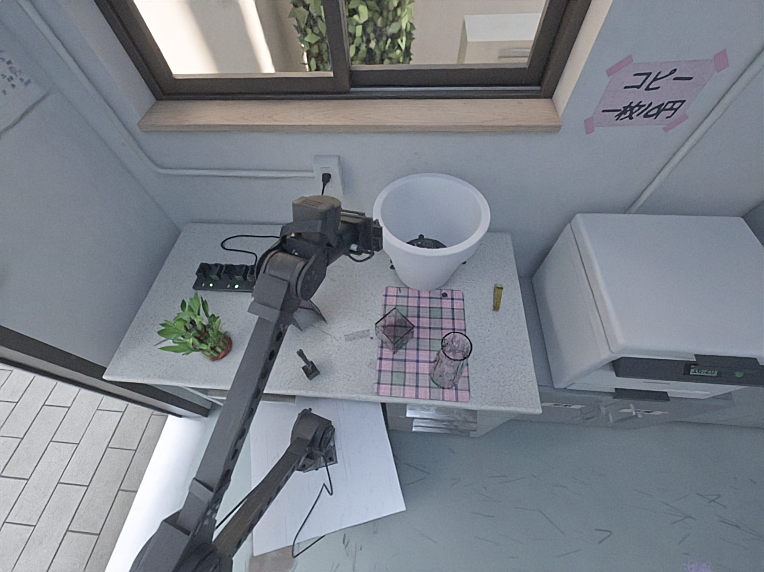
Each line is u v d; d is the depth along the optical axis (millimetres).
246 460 1407
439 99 841
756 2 569
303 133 866
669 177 882
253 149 923
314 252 463
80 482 1395
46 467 1434
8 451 1478
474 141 842
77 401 1587
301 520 807
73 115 855
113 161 976
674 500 1255
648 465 1321
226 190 1069
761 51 628
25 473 1425
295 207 447
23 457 1461
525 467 1339
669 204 959
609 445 1367
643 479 1296
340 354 895
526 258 1235
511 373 843
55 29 704
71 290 871
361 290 1005
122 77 808
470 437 1411
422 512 1275
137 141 935
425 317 941
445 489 1312
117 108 851
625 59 657
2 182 713
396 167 932
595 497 1273
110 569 1225
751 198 916
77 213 877
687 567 1149
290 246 474
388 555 1210
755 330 684
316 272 457
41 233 793
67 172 847
